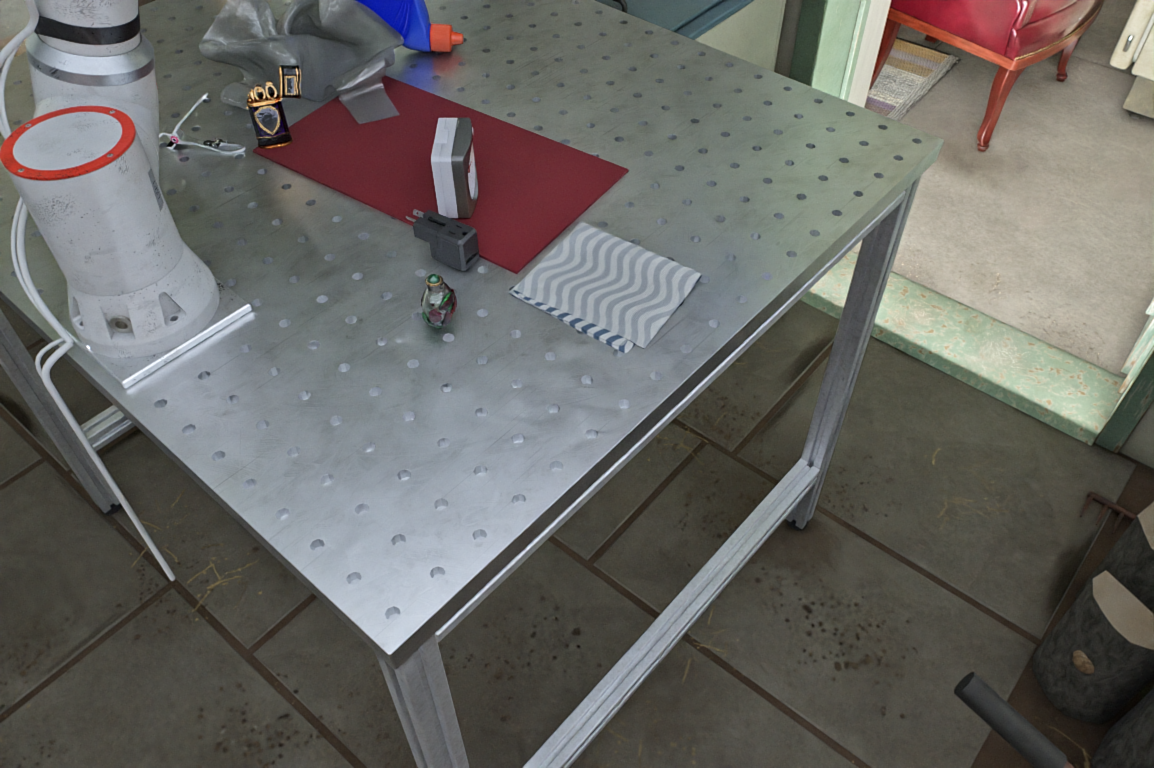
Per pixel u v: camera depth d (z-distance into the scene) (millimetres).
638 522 1897
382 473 871
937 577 1810
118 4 882
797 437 2043
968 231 2513
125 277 907
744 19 1766
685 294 1029
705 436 2050
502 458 881
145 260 909
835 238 1096
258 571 1828
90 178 827
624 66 1364
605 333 988
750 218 1122
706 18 1685
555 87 1326
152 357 960
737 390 2135
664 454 2014
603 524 1895
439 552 813
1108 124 2853
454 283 1048
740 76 1342
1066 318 2284
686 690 1659
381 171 1186
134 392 941
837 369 1548
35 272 1067
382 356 972
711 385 2146
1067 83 3014
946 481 1960
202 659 1706
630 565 1831
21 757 1588
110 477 1079
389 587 790
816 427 1654
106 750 1595
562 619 1754
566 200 1142
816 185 1165
